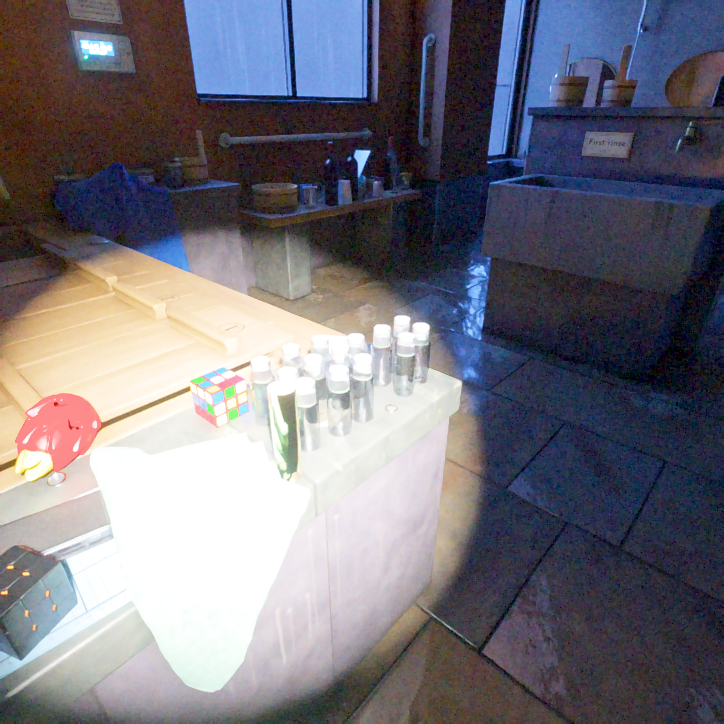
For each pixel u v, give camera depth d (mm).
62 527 487
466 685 859
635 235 1631
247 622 488
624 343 1814
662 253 1595
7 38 1684
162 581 440
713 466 1389
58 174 1926
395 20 2977
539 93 4325
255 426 678
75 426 589
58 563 404
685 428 1553
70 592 420
